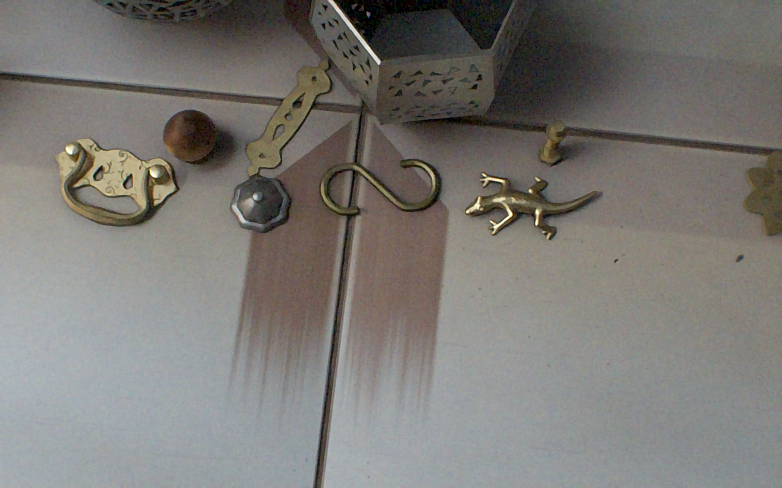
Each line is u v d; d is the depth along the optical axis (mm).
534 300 839
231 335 834
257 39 886
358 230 851
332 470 812
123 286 842
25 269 845
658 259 845
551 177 860
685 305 837
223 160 864
